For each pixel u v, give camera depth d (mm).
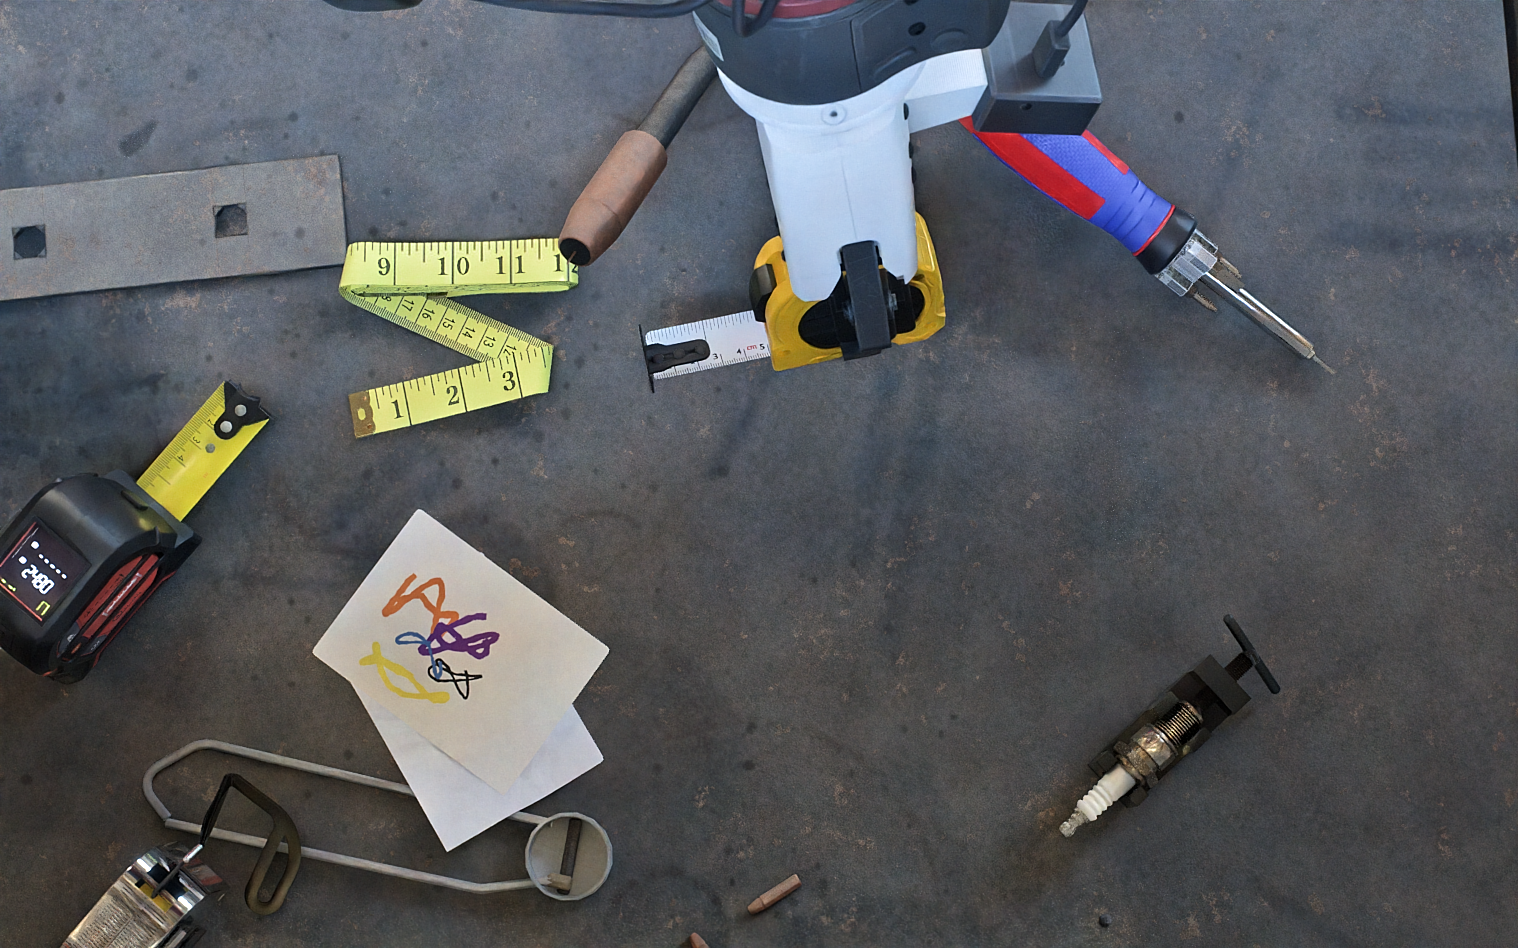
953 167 1079
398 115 1083
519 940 1028
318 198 1072
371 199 1077
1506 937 1028
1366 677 1044
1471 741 1040
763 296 968
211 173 1074
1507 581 1051
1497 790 1037
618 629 1048
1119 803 1036
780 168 823
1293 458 1059
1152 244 1045
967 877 1032
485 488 1057
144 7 1091
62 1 1091
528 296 1070
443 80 1085
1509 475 1058
